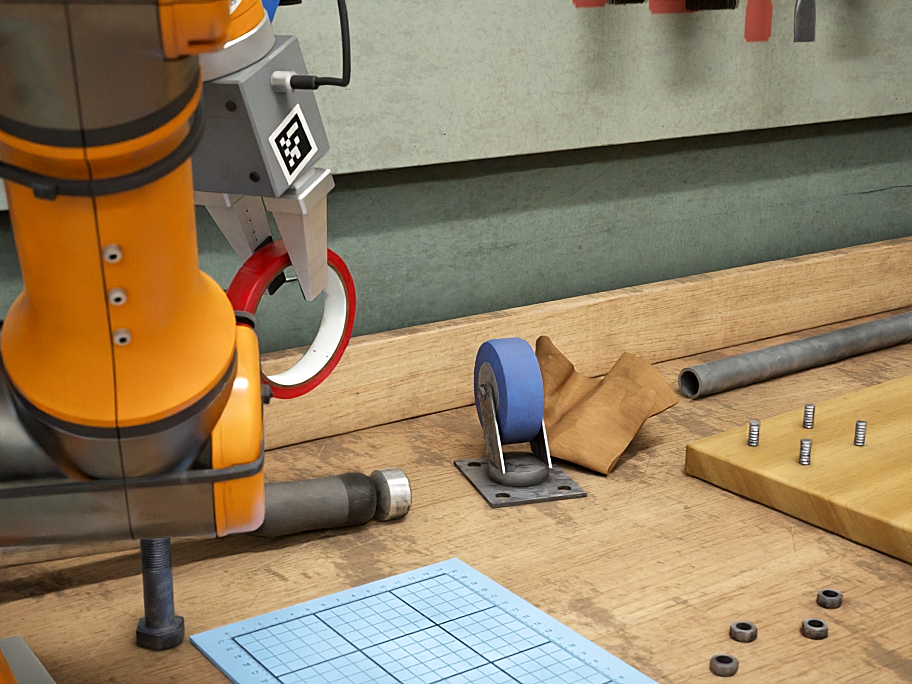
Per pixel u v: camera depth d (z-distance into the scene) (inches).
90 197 17.83
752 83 48.61
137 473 21.72
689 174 49.87
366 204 42.45
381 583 32.58
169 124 17.71
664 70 46.15
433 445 41.57
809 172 53.46
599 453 39.26
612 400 40.13
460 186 44.28
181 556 34.21
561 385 41.43
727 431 40.10
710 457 38.55
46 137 17.14
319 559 34.09
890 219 56.93
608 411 39.95
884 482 36.50
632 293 47.92
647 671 29.07
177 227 19.45
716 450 38.65
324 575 33.26
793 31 49.16
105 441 21.05
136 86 16.90
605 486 38.61
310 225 31.13
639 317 48.32
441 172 43.74
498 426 38.45
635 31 45.04
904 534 33.88
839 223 55.18
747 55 48.15
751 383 47.13
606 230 48.25
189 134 18.50
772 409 44.82
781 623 31.09
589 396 40.98
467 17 41.25
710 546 34.92
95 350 20.27
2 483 21.81
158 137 17.68
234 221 31.90
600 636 30.48
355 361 42.00
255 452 22.40
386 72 40.11
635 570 33.60
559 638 30.11
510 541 35.14
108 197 18.19
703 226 50.91
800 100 50.19
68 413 20.68
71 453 21.41
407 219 43.43
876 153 55.48
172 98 17.51
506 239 45.84
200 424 21.73
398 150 40.97
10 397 21.86
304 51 38.47
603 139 45.35
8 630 30.60
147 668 29.07
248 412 22.35
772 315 52.23
